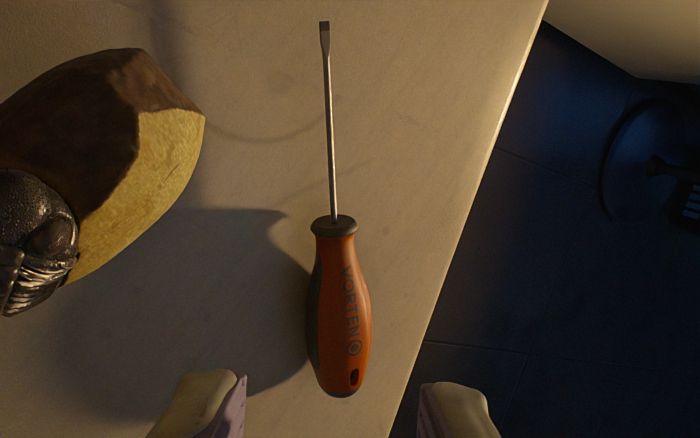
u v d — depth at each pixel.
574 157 1.496
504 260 1.467
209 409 0.114
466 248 1.387
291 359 0.262
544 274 1.561
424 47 0.254
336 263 0.235
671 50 0.998
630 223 1.664
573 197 1.537
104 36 0.190
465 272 1.407
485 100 0.280
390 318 0.286
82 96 0.136
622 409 1.947
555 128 1.432
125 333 0.219
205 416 0.111
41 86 0.140
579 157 1.506
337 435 0.288
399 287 0.284
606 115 1.515
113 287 0.213
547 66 1.362
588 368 1.784
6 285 0.126
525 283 1.531
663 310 1.915
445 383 0.132
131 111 0.140
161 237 0.217
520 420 1.676
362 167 0.254
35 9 0.179
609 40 1.054
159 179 0.149
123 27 0.192
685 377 2.110
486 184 1.364
